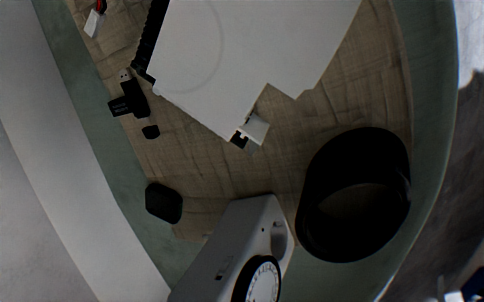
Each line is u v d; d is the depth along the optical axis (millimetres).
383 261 102
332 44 112
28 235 470
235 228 176
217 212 240
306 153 168
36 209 497
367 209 129
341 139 140
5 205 462
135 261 609
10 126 517
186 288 142
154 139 274
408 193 74
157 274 641
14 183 487
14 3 591
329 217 155
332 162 130
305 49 124
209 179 238
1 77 532
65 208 539
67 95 620
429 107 88
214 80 168
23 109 544
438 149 76
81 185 579
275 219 188
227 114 167
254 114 191
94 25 273
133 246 619
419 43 93
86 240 546
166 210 271
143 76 213
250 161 204
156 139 272
